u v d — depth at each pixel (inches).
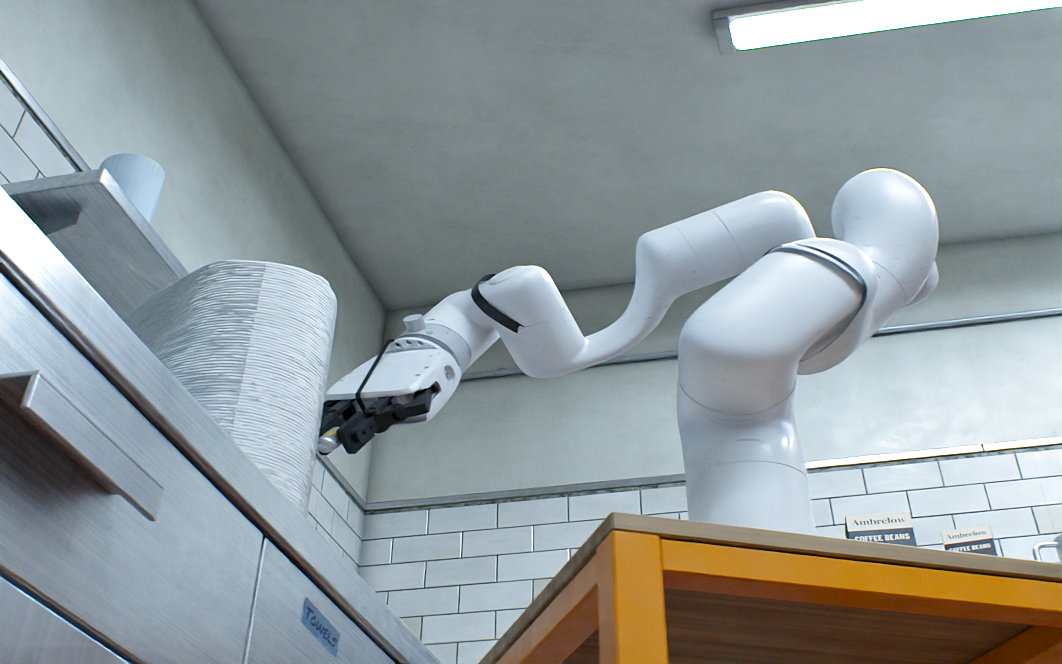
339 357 123.76
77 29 85.69
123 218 65.31
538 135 117.78
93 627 26.34
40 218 65.17
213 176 103.03
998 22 106.07
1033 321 121.77
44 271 26.62
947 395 118.13
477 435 126.39
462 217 127.43
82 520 26.70
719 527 33.19
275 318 42.26
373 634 41.53
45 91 80.48
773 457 42.24
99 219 65.37
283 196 117.04
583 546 34.14
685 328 43.36
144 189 73.68
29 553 24.70
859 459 115.43
